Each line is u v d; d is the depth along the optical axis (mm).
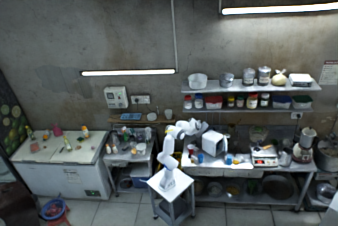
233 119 3146
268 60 2626
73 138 3334
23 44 2836
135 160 2993
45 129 3649
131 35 2632
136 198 3470
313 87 2515
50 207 3208
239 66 2705
